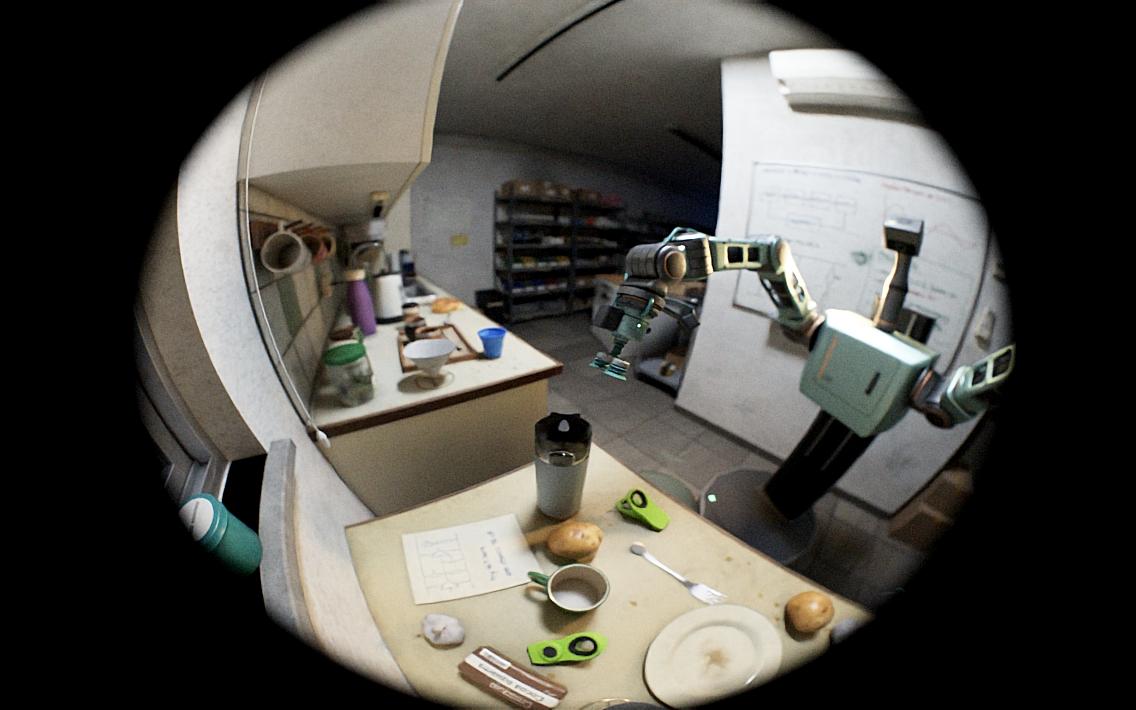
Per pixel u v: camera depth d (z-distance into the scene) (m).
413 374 0.641
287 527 0.150
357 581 0.240
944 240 0.460
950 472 0.486
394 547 0.327
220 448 0.173
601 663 0.172
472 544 0.364
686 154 2.893
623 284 0.393
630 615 0.253
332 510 0.334
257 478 0.182
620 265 4.173
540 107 1.856
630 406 1.964
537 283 3.716
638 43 0.829
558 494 0.386
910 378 0.336
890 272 0.718
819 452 0.694
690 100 1.461
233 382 0.195
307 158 0.240
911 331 0.419
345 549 0.284
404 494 0.598
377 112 0.265
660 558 0.354
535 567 0.335
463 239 3.071
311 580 0.146
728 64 0.811
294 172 0.245
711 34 0.613
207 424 0.158
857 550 0.640
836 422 0.649
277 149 0.199
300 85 0.154
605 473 0.557
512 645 0.197
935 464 0.558
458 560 0.329
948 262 0.474
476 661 0.145
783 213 1.036
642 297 0.359
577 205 3.282
